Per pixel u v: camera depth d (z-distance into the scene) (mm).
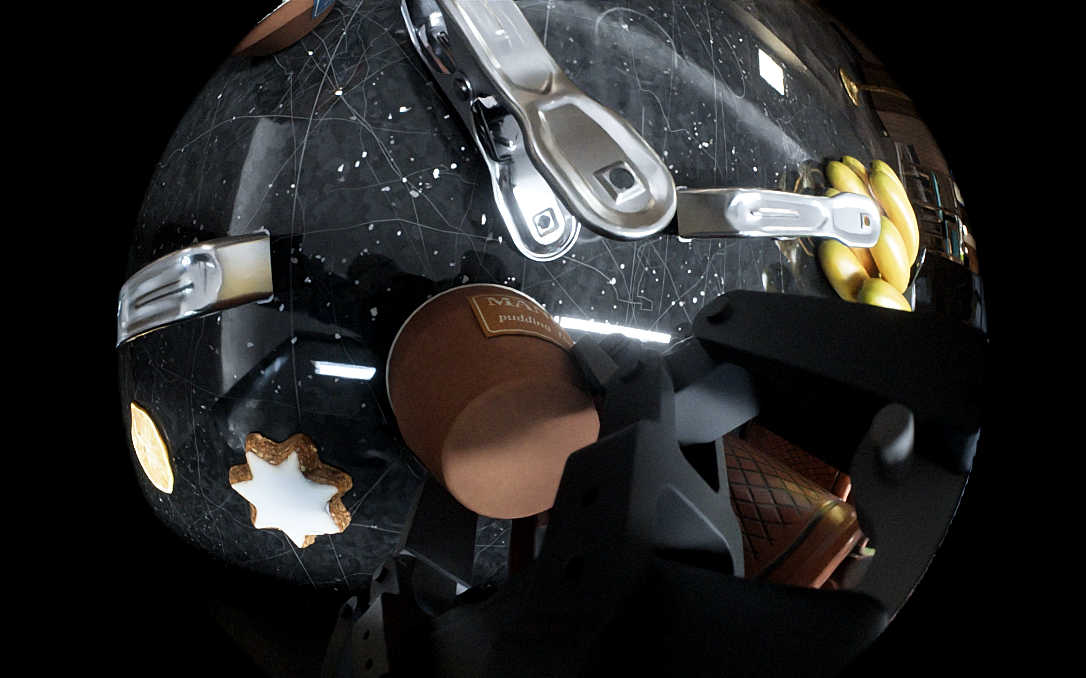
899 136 1331
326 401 119
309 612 133
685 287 167
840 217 131
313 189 99
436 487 109
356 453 128
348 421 124
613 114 77
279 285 103
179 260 53
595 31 118
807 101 177
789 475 90
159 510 79
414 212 116
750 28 144
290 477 109
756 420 62
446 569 83
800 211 128
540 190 122
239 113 74
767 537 70
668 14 125
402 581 67
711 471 58
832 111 192
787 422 53
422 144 110
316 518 117
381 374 125
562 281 143
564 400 86
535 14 107
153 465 78
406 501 141
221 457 103
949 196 1192
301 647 102
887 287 167
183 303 57
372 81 95
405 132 106
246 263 76
